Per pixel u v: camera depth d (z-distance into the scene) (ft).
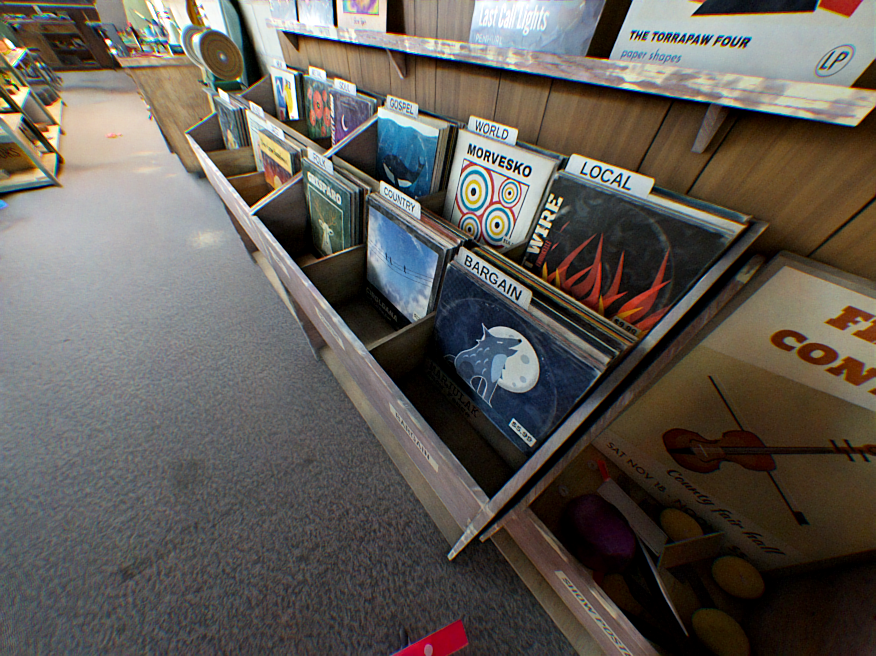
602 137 2.004
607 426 2.642
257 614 2.835
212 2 6.678
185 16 9.041
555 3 1.772
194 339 5.110
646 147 1.846
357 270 2.835
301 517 3.379
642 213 1.649
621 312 1.895
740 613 2.075
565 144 2.208
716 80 1.350
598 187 1.787
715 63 1.388
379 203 2.287
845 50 1.138
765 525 1.986
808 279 1.500
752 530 2.053
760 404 1.800
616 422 2.562
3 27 15.703
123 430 4.002
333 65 4.094
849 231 1.405
